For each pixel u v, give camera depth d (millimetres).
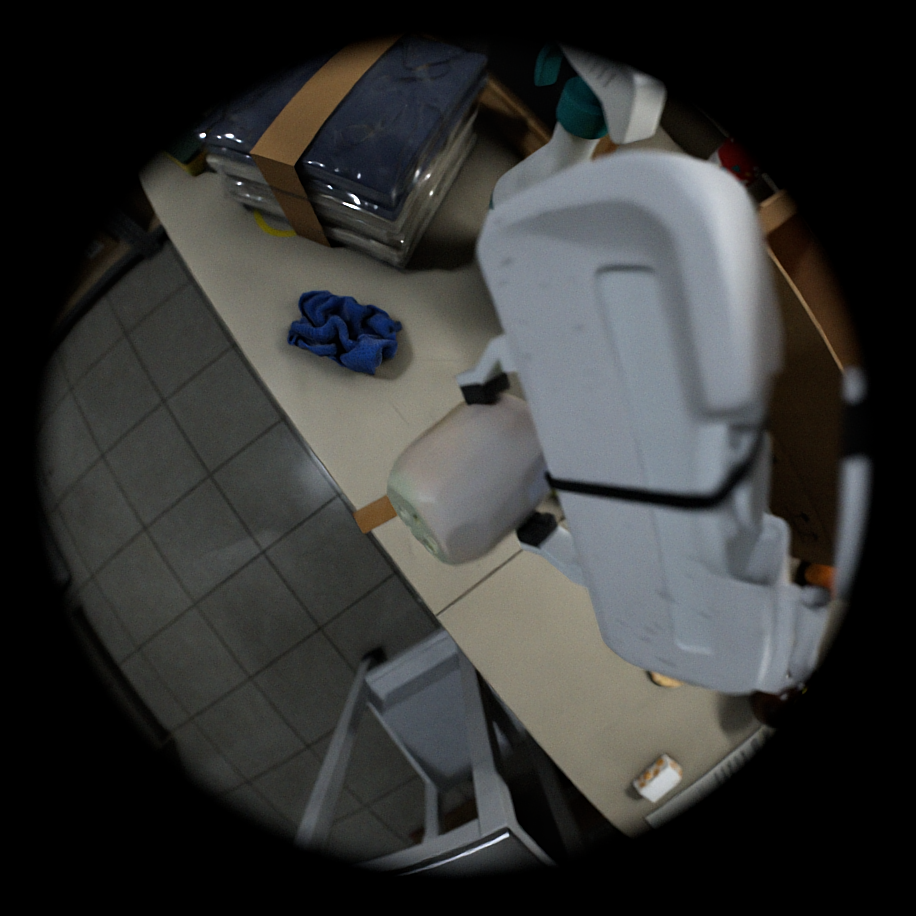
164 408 1240
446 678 939
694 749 383
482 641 377
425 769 924
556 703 378
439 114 277
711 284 68
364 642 1243
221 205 382
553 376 120
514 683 376
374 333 380
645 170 68
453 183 396
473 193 397
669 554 123
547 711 377
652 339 94
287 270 383
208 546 1229
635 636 153
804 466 280
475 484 158
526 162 238
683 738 383
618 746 379
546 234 96
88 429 1219
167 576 1215
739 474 88
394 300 387
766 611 103
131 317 1245
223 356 1258
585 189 80
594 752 377
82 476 1212
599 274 95
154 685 1192
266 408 1259
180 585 1217
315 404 378
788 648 114
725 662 122
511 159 401
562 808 728
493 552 381
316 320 363
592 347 105
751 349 73
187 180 381
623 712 381
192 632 1211
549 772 849
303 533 1248
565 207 86
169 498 1228
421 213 351
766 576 106
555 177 85
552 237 96
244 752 1200
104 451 1220
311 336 353
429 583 376
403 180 280
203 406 1248
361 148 272
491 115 389
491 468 160
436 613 376
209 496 1236
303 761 1211
